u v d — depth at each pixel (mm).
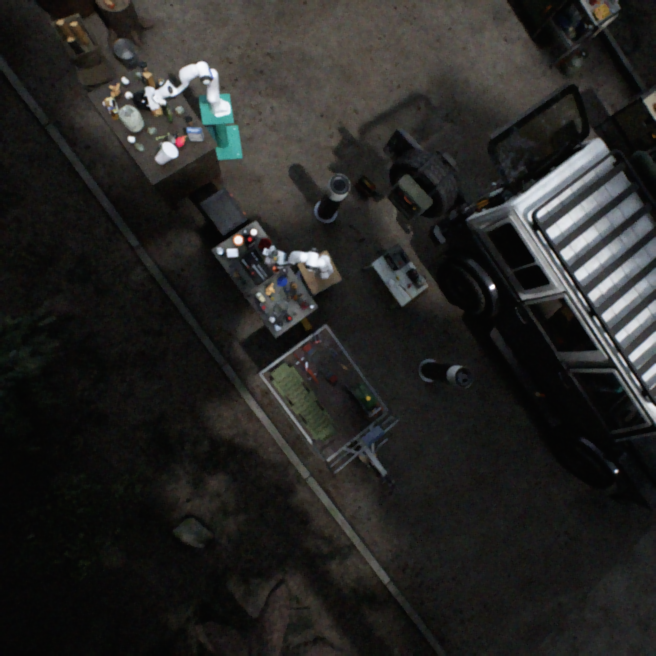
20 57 4731
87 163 4800
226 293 5014
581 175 3801
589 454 5009
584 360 4188
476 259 4634
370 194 5367
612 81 6262
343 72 5458
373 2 5598
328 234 5292
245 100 5191
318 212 5195
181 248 4945
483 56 5870
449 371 4618
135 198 4874
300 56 5359
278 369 4401
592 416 4585
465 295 5224
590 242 3875
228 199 4494
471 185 5713
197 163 4237
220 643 4594
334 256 5291
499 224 4011
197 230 4992
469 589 5375
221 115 4324
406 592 5216
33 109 4622
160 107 4054
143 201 4894
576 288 3772
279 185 5211
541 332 4435
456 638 5299
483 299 4819
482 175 5754
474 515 5446
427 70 5687
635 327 3923
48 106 4756
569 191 3869
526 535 5571
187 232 4969
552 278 3894
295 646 4801
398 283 4924
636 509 5916
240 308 5035
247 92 5202
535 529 5601
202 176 4590
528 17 6045
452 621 5307
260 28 5281
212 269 4999
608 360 3976
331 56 5439
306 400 4421
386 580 5061
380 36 5588
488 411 5567
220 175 5080
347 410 4582
